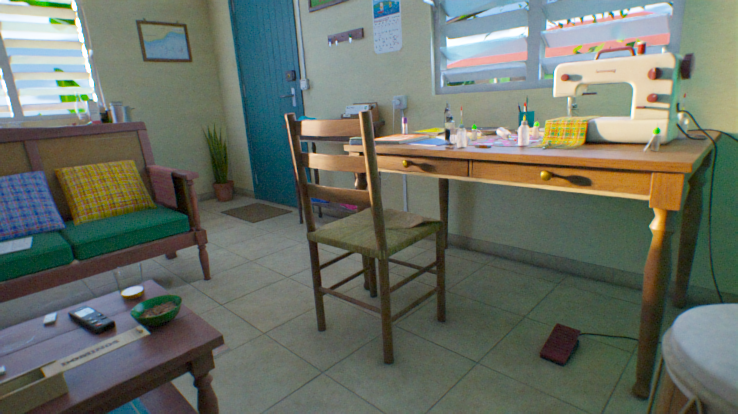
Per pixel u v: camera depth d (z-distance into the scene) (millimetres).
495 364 1446
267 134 3839
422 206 2704
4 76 3102
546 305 1814
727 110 1542
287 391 1379
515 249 2288
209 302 2048
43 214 2019
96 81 3527
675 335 586
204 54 4129
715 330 581
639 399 1245
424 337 1634
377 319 1790
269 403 1329
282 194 3891
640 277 1874
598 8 1831
